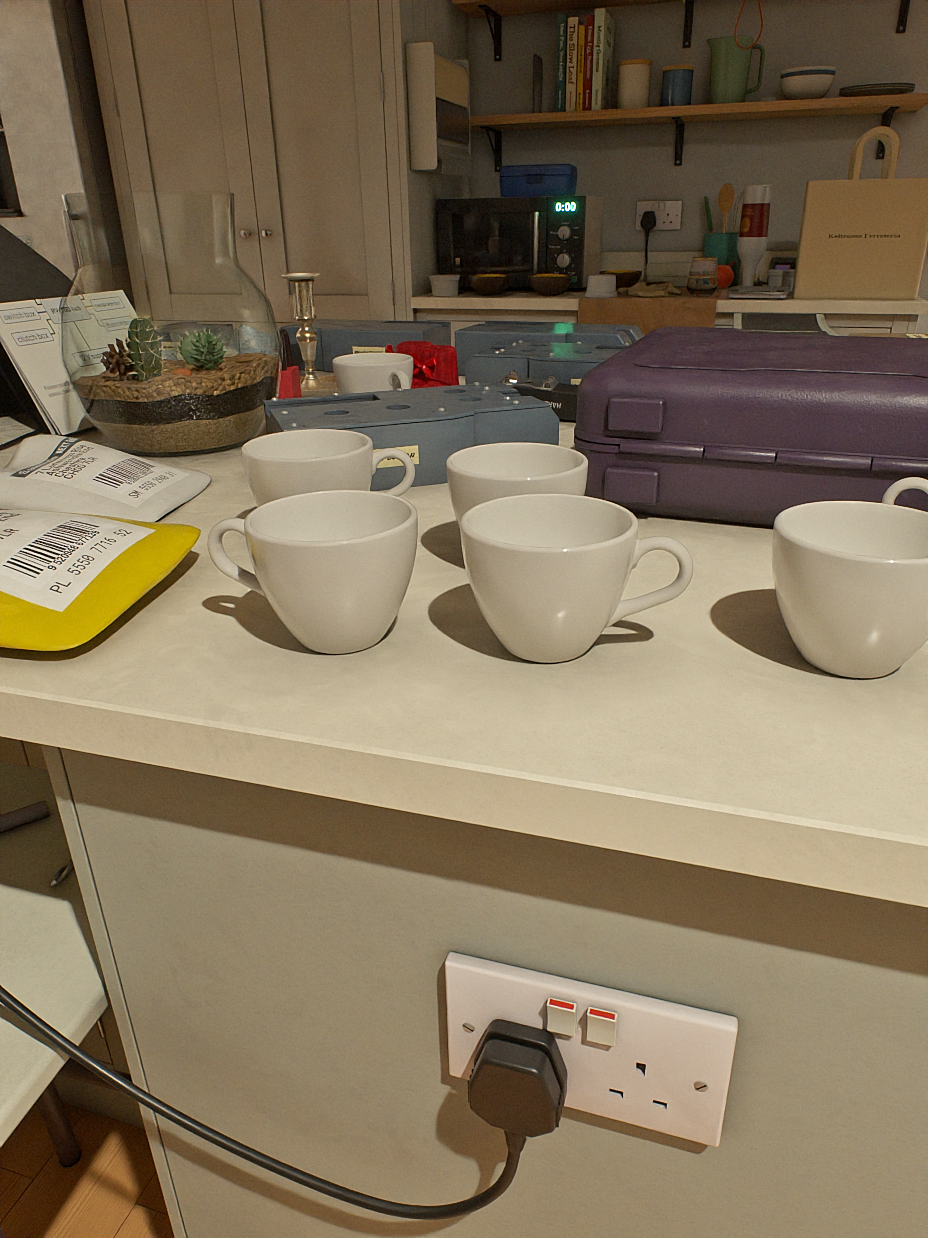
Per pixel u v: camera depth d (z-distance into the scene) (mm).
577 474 522
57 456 710
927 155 2566
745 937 391
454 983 447
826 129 2613
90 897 525
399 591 448
